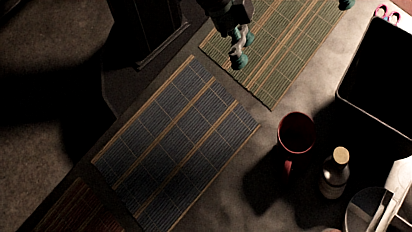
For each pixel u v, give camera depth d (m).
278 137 1.030
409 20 1.220
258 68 1.204
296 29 1.236
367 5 1.247
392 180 1.074
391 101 1.140
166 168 1.129
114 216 1.099
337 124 1.134
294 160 1.041
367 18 1.233
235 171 1.113
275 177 1.100
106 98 1.763
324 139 1.123
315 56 1.206
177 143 1.148
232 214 1.077
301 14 1.254
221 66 1.215
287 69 1.199
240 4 0.808
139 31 1.672
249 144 1.135
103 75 1.800
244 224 1.066
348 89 1.066
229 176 1.110
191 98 1.190
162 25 1.742
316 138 1.126
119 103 1.749
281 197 1.081
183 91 1.198
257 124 1.149
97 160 1.153
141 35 1.693
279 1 1.272
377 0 1.250
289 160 1.022
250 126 1.148
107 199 1.115
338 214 1.056
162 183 1.115
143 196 1.107
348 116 1.011
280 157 1.077
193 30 1.838
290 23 1.244
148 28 1.696
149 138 1.159
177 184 1.113
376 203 1.053
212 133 1.150
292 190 1.085
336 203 1.066
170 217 1.084
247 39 0.898
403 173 1.077
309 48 1.215
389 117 1.125
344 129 1.097
